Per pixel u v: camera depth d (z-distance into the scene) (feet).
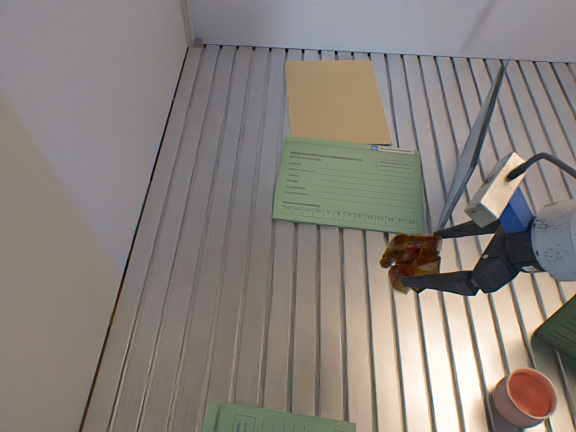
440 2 3.973
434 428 2.500
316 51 4.379
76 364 2.353
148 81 3.263
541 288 2.979
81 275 2.356
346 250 3.108
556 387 2.617
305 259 3.060
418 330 2.835
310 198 3.321
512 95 4.139
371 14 4.089
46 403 2.070
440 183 3.470
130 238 3.063
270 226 3.206
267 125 3.783
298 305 2.868
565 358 2.716
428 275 1.876
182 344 2.720
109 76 2.575
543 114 3.945
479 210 1.521
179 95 3.969
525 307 2.899
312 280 2.971
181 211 3.261
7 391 1.767
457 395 2.607
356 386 2.593
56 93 2.012
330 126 3.771
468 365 2.677
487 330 2.804
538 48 4.271
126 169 2.920
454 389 2.635
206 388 2.604
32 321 1.917
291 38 4.313
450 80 4.178
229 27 4.255
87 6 2.262
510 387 2.585
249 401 2.532
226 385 2.578
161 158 3.546
